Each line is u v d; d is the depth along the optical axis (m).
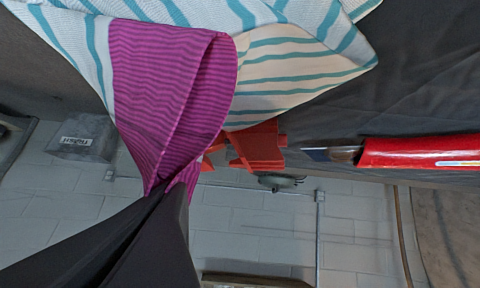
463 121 0.171
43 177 1.747
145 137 0.082
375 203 1.887
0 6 0.928
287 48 0.106
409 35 0.105
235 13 0.078
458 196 1.558
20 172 1.748
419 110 0.160
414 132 0.193
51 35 0.096
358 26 0.102
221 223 1.732
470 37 0.107
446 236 1.599
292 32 0.093
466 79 0.130
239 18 0.078
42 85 1.381
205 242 1.677
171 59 0.073
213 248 1.668
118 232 0.058
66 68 1.192
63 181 1.748
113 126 1.716
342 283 1.659
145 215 0.069
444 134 0.192
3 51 1.148
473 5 0.096
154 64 0.078
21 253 1.578
